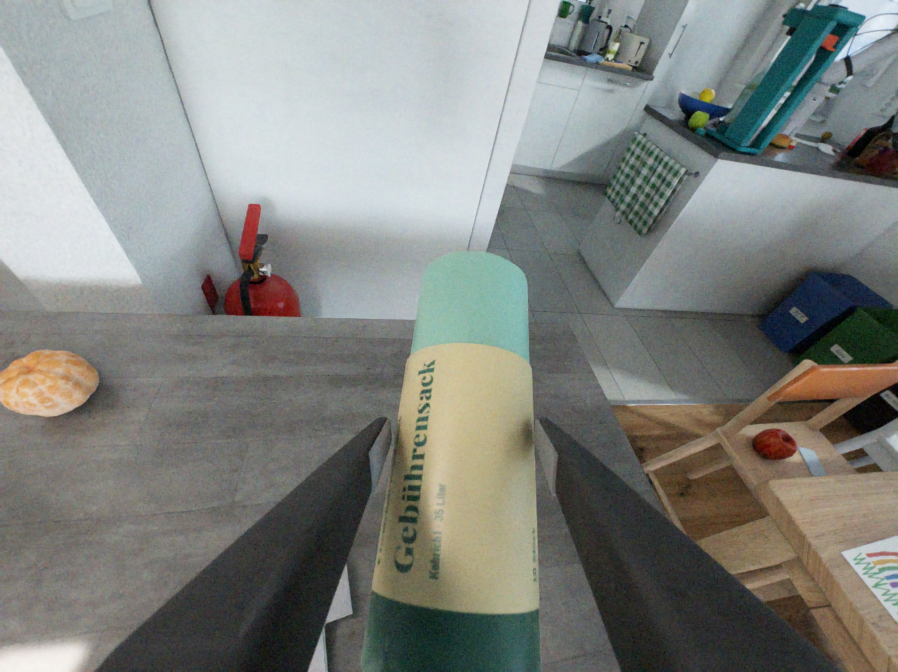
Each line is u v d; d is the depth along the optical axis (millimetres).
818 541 539
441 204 792
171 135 573
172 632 53
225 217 757
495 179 766
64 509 310
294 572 65
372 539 335
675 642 52
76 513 309
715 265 1949
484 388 133
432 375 140
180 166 602
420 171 732
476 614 101
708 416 1662
